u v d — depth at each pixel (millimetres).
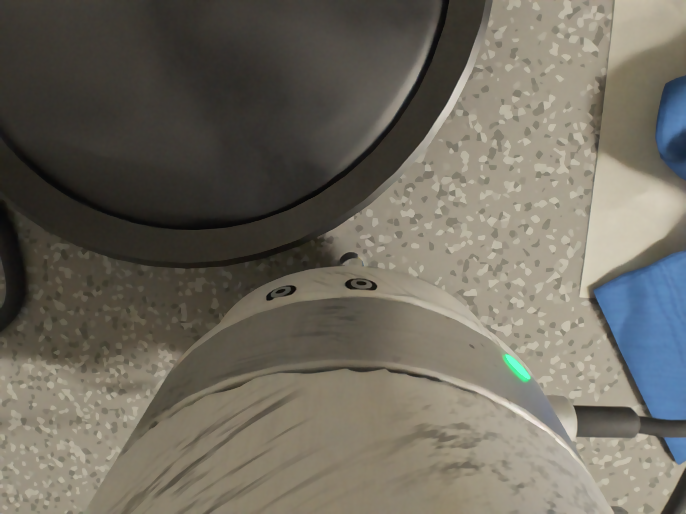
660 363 166
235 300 178
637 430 109
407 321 74
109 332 184
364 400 54
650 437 173
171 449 54
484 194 166
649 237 163
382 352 64
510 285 169
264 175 155
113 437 191
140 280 180
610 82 157
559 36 157
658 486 175
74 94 156
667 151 146
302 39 148
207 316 180
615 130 159
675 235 162
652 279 161
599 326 169
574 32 156
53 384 189
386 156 148
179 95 153
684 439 169
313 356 63
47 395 190
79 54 154
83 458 193
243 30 149
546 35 157
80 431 191
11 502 199
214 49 151
